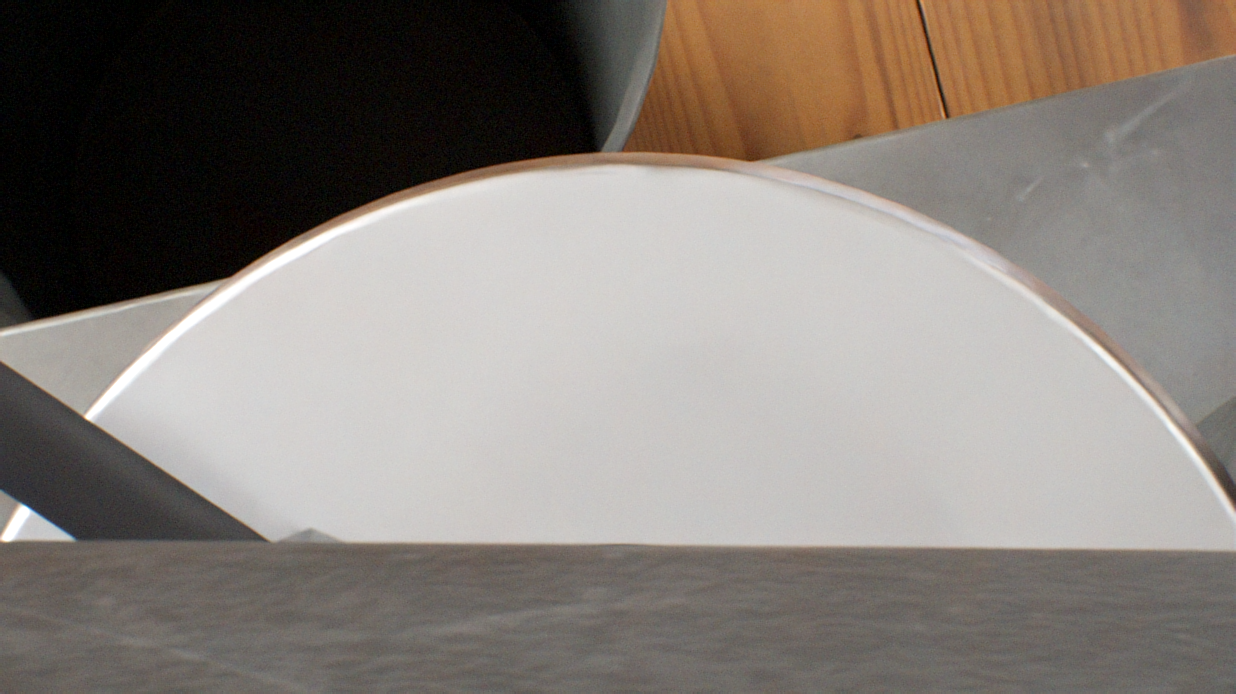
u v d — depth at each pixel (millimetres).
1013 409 148
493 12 1195
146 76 1192
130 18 1181
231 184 1185
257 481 148
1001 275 149
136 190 1185
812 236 150
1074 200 389
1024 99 1191
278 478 148
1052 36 1195
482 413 149
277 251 191
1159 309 387
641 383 149
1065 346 149
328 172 1185
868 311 149
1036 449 148
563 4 1115
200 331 149
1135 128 390
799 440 148
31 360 387
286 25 1195
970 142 390
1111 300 387
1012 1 1197
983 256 188
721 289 149
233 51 1193
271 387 149
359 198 1183
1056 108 391
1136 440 148
